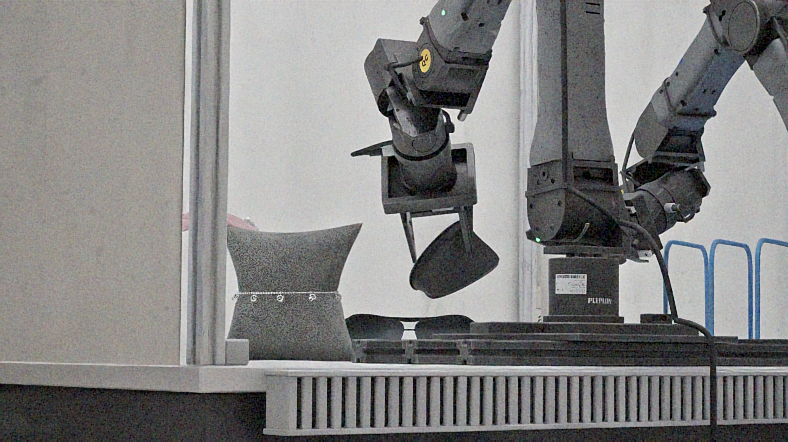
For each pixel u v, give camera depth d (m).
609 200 1.542
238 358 1.216
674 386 1.430
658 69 2.663
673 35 2.653
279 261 1.706
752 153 2.524
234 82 2.542
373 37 2.719
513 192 2.851
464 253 1.954
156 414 1.258
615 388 1.393
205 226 1.204
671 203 2.072
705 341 1.494
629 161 2.718
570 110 1.540
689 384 1.440
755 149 2.522
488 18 1.717
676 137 2.124
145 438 1.269
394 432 1.254
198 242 1.206
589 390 1.372
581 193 1.511
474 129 2.824
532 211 1.568
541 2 1.571
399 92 1.827
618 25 2.740
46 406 1.395
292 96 2.606
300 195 2.616
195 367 1.201
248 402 1.229
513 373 1.324
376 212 2.700
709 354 1.522
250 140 2.549
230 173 2.529
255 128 2.555
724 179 2.547
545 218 1.548
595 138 1.545
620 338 1.433
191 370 1.205
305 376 1.210
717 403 1.460
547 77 1.557
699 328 1.430
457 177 1.897
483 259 1.971
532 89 2.856
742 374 1.478
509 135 2.853
